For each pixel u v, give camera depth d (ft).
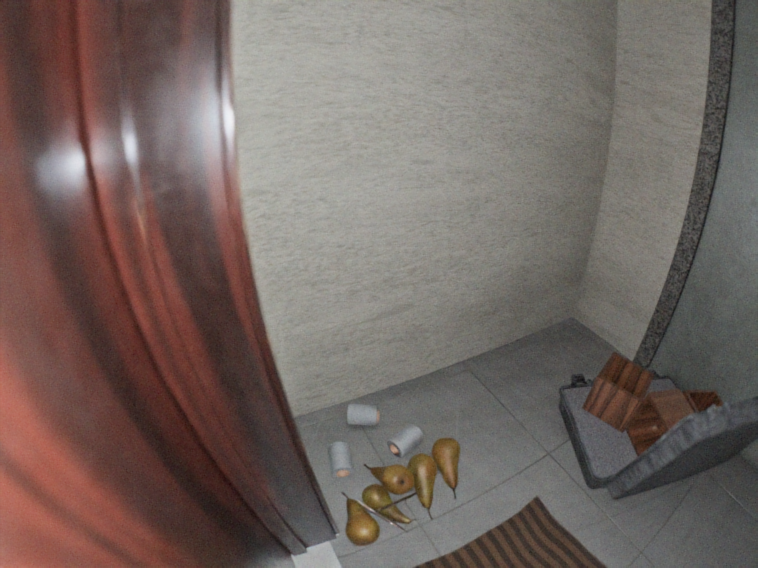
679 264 2.808
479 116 2.388
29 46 0.199
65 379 0.369
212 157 0.727
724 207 2.157
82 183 0.495
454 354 3.720
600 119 2.963
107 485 0.393
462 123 2.364
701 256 2.558
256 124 1.735
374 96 1.973
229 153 0.765
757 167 1.689
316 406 3.171
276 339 2.604
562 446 2.820
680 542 1.760
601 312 4.110
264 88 1.628
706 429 1.296
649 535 1.904
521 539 2.084
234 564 0.846
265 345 1.129
